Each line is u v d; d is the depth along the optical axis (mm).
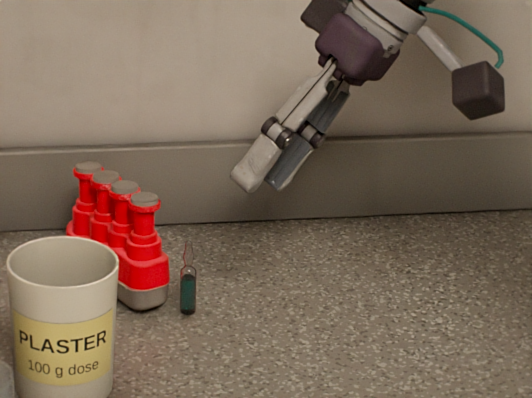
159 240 975
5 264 1035
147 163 1075
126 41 1046
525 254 1088
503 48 1105
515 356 961
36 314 848
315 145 971
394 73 1096
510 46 1105
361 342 967
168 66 1060
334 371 934
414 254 1079
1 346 940
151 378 917
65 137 1066
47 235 1076
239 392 908
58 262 898
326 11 929
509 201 1147
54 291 839
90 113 1063
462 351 963
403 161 1115
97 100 1060
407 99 1107
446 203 1136
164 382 913
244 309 997
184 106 1075
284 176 974
